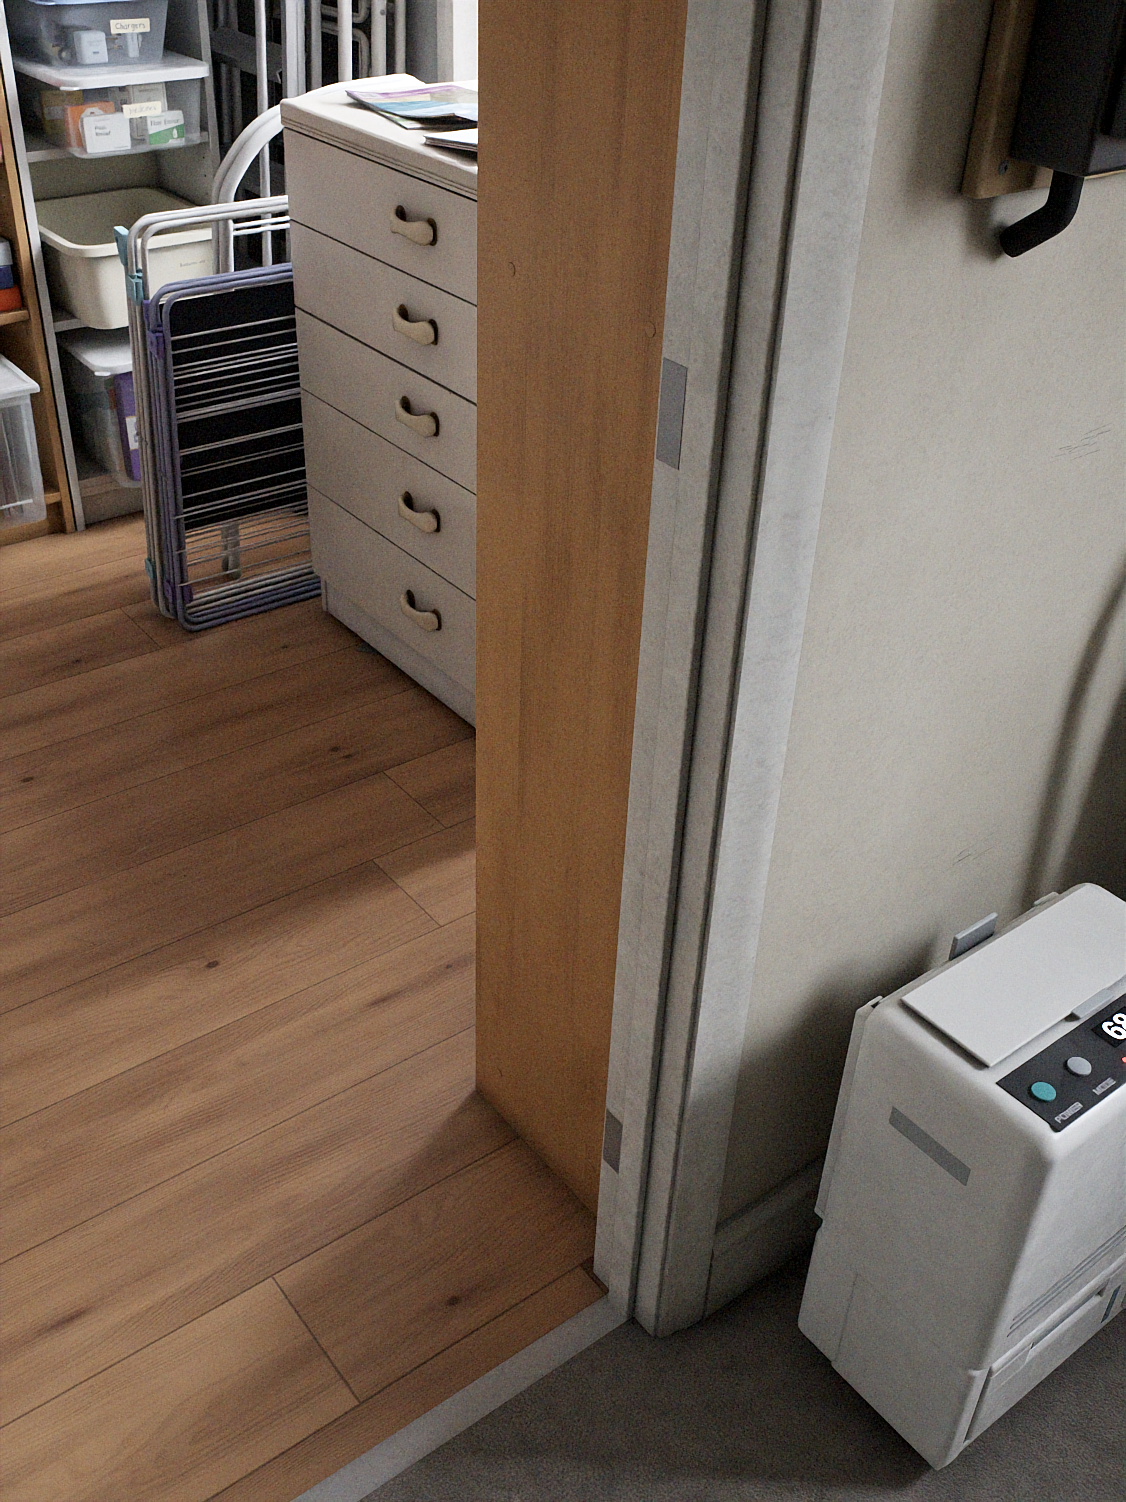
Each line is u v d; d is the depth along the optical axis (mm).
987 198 1020
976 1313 1288
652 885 1252
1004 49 936
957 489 1166
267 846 2230
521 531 1346
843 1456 1460
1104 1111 1196
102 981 1976
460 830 2280
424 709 2561
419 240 2072
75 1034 1894
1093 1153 1215
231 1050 1882
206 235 2815
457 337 2113
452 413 2190
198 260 2850
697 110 933
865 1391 1469
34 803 2296
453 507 2276
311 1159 1743
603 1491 1422
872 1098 1304
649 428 1153
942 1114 1235
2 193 2706
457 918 2110
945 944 1554
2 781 2341
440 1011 1954
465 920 2107
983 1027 1249
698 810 1182
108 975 1986
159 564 2689
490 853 1604
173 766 2392
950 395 1102
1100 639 1443
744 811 1176
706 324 975
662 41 1006
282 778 2376
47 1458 1427
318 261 2360
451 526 2300
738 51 876
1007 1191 1201
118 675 2615
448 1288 1604
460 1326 1566
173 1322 1556
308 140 2263
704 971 1263
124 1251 1626
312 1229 1661
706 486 1029
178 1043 1888
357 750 2450
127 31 2621
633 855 1281
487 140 1197
